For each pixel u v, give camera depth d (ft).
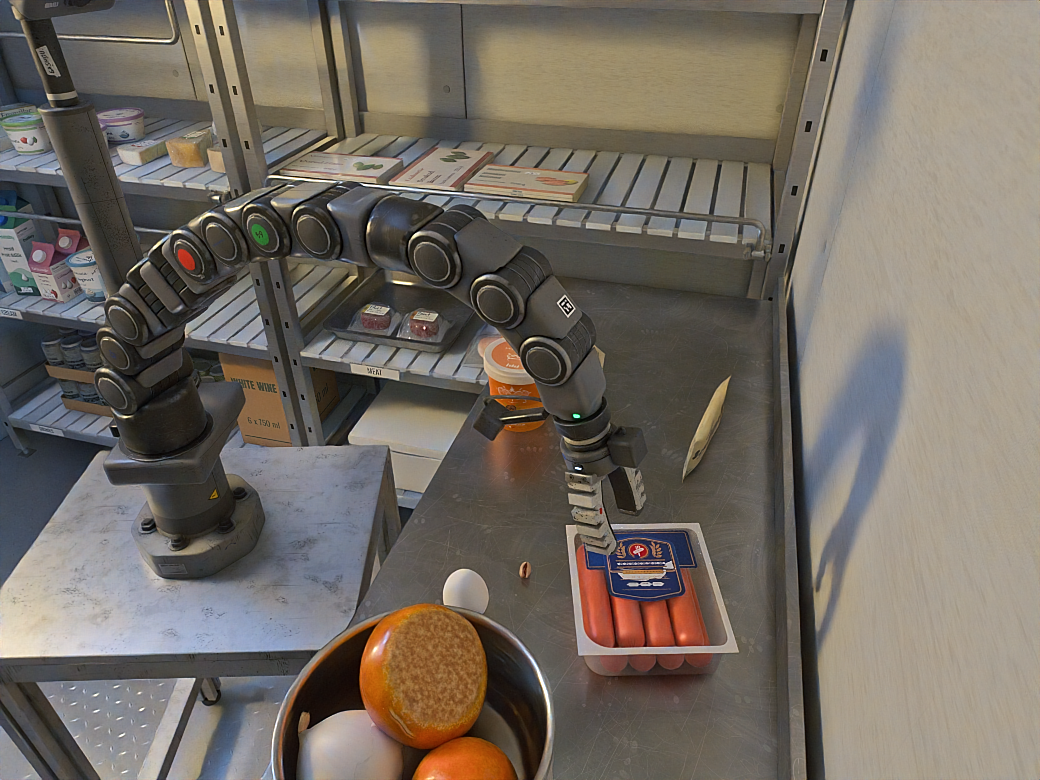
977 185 1.322
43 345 6.605
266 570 3.135
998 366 1.107
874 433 1.760
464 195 4.236
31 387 7.753
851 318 2.239
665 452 2.912
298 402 5.816
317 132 5.814
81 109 2.505
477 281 1.663
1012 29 1.270
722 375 3.373
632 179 4.808
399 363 5.243
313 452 3.799
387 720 1.644
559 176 4.601
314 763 1.624
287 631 2.874
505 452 2.919
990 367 1.136
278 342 5.406
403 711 1.644
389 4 5.233
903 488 1.472
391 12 5.261
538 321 1.661
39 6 2.158
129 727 4.869
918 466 1.401
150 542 3.076
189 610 2.962
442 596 2.322
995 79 1.315
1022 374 1.023
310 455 3.778
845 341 2.275
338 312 5.626
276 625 2.898
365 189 1.848
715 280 5.713
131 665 2.841
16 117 5.343
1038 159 1.082
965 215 1.360
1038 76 1.129
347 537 3.293
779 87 4.827
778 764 1.852
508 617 2.252
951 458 1.239
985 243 1.239
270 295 5.213
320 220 1.788
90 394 6.843
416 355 5.348
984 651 1.005
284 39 5.600
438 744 1.682
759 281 5.474
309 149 5.492
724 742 1.916
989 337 1.159
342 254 1.837
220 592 3.038
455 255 1.652
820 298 2.893
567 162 5.390
